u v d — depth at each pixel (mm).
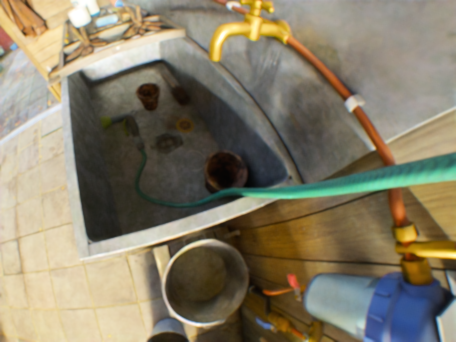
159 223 583
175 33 445
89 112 715
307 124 184
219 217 291
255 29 130
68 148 435
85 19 633
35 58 1120
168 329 763
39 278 1300
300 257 291
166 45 617
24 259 1393
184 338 827
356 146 86
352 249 114
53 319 1168
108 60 736
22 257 1405
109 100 805
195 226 301
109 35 576
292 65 150
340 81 73
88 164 508
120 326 1028
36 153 1691
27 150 1757
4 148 1938
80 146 488
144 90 673
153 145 667
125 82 816
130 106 756
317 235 224
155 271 1078
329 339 114
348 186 64
